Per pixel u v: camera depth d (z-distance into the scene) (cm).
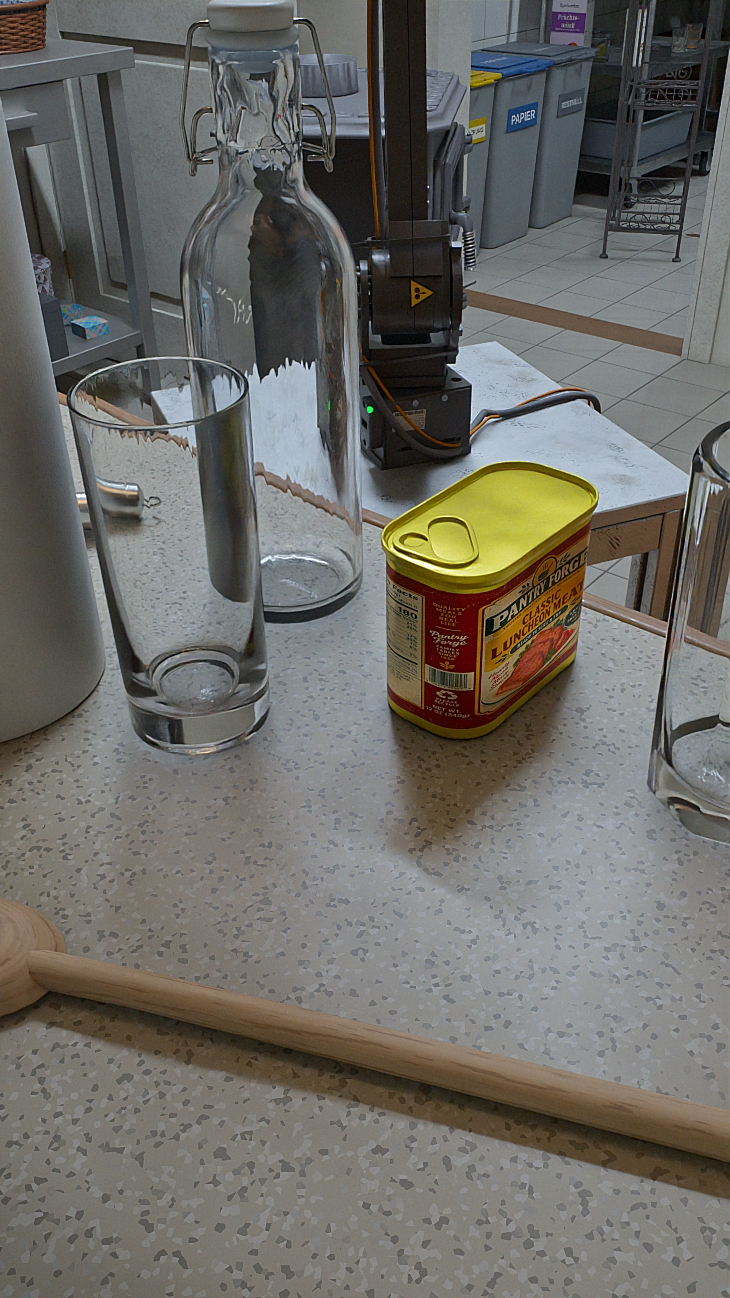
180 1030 35.4
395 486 97.0
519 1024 35.4
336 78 204.5
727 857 41.1
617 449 102.2
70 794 44.5
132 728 47.8
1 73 227.7
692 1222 30.2
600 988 36.5
